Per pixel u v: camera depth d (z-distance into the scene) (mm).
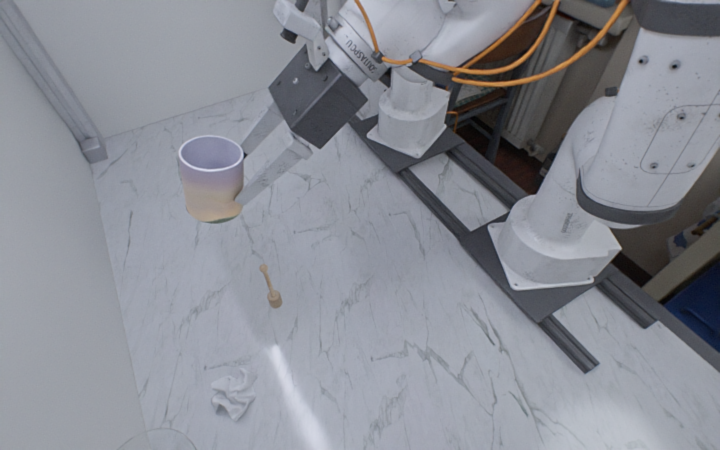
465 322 582
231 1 817
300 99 407
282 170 442
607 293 600
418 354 553
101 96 815
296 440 487
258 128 476
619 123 300
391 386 526
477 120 2207
